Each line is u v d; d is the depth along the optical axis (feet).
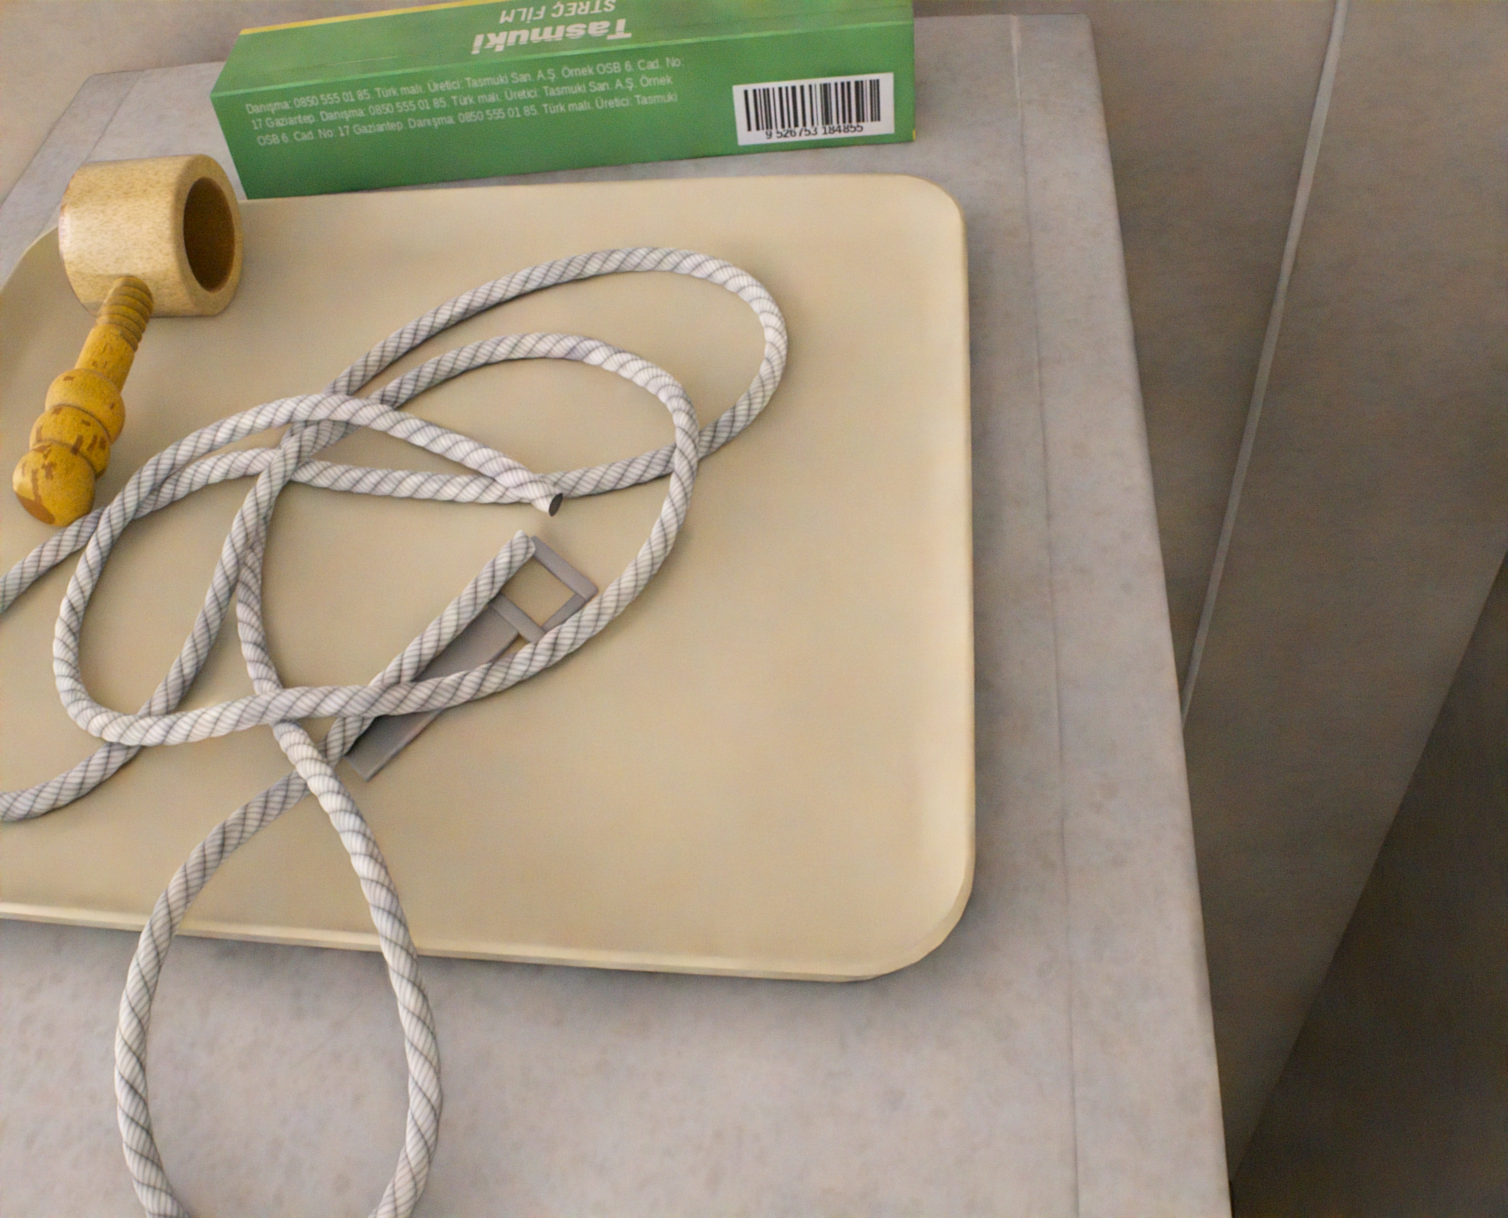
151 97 2.223
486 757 1.328
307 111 1.879
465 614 1.402
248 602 1.451
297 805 1.319
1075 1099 1.081
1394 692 3.219
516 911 1.224
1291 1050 4.537
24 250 1.996
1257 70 2.200
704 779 1.285
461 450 1.515
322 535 1.535
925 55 2.011
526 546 1.447
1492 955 2.887
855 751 1.284
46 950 1.266
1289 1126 4.525
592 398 1.619
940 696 1.293
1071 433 1.515
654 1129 1.105
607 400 1.614
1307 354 2.579
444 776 1.320
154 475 1.554
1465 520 2.816
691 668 1.364
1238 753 3.450
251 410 1.573
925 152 1.863
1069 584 1.390
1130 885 1.184
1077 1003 1.127
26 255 1.856
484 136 1.899
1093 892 1.184
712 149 1.901
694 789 1.280
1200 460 2.796
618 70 1.823
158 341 1.791
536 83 1.840
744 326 1.665
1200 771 3.519
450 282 1.787
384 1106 1.140
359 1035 1.182
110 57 2.427
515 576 1.464
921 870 1.197
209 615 1.435
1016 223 1.749
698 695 1.344
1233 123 2.271
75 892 1.284
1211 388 2.665
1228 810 3.624
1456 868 3.114
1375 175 2.300
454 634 1.400
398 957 1.117
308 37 1.924
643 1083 1.129
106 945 1.263
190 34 2.379
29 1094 1.178
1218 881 3.866
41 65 2.451
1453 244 2.370
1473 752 3.029
